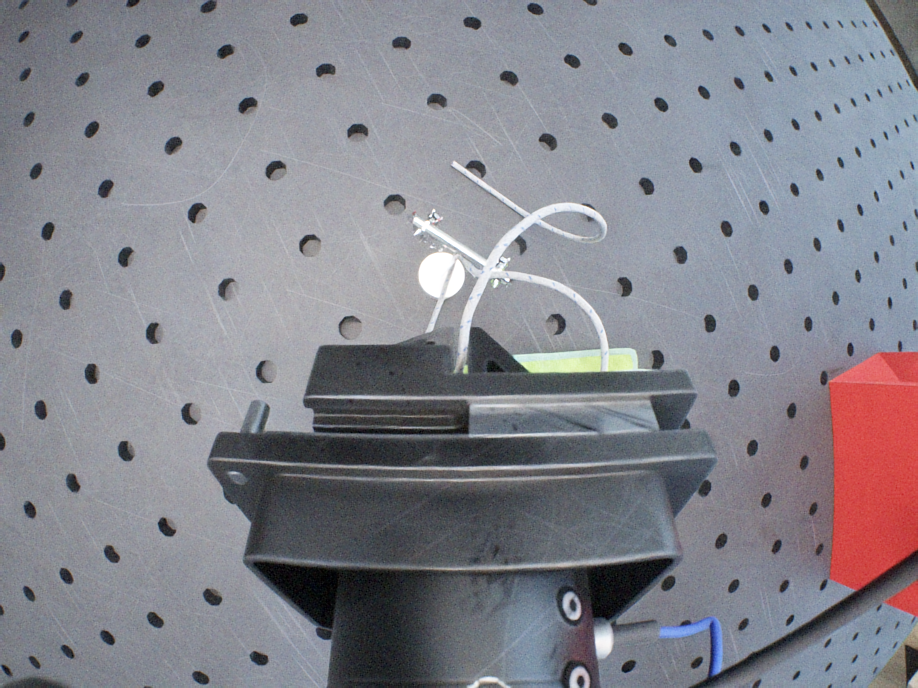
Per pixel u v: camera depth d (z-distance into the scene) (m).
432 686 0.059
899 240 0.334
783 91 0.305
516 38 0.261
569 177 0.264
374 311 0.243
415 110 0.249
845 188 0.316
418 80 0.250
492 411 0.095
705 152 0.283
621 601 0.100
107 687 0.203
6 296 0.201
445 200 0.251
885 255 0.326
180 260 0.225
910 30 1.267
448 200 0.251
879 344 0.319
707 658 0.279
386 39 0.247
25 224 0.204
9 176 0.200
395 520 0.078
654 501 0.079
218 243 0.229
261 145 0.234
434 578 0.073
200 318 0.227
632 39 0.277
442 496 0.082
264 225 0.234
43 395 0.207
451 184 0.252
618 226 0.269
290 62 0.237
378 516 0.079
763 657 0.052
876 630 0.331
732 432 0.281
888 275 0.326
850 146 0.322
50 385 0.208
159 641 0.214
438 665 0.062
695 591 0.276
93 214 0.215
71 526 0.207
